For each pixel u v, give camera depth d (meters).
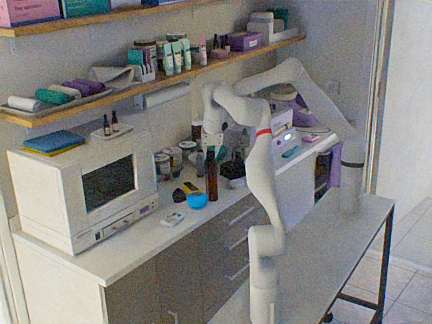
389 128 3.229
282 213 2.679
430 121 3.729
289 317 1.667
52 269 1.935
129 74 2.161
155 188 2.118
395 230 3.643
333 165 2.906
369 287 3.071
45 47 1.998
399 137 3.382
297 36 3.059
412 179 3.747
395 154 3.402
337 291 1.792
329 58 3.094
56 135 1.935
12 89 1.928
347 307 2.914
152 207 2.128
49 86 2.049
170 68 2.288
